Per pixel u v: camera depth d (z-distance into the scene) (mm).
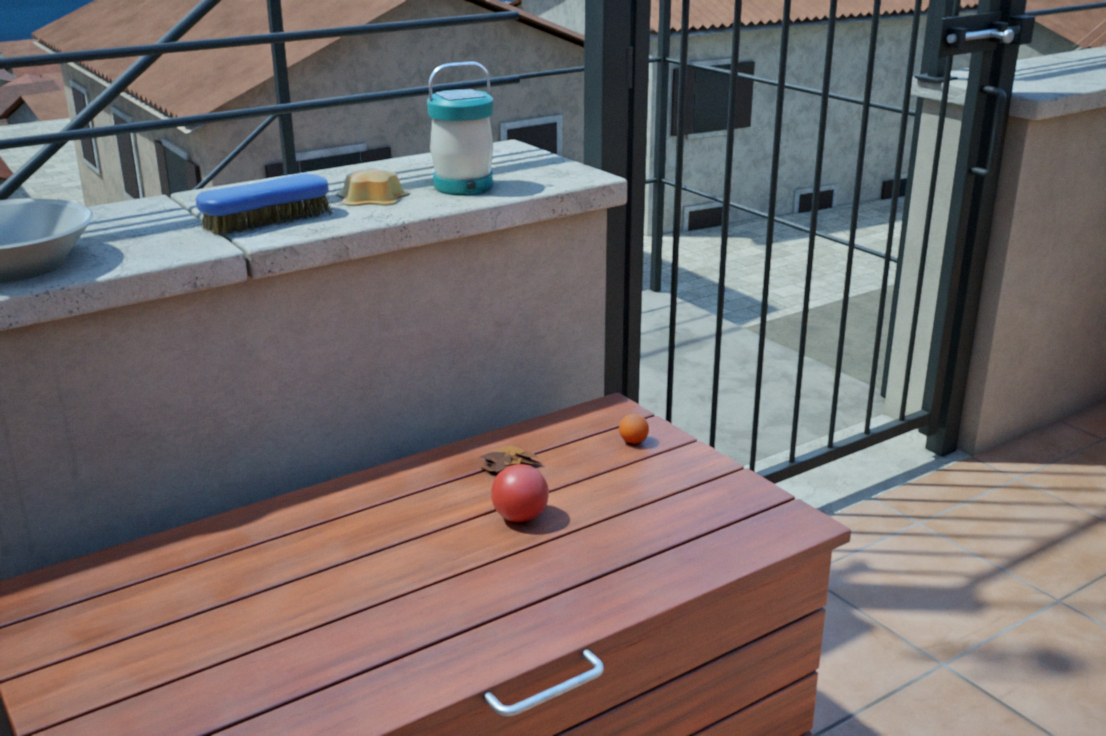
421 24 1754
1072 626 2046
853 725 1819
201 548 1389
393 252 1592
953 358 2517
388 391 1665
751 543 1394
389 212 1590
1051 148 2381
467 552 1379
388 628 1246
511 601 1290
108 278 1357
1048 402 2722
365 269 1576
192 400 1499
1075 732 1802
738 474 1547
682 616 1294
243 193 1498
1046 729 1809
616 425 1679
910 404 2735
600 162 1788
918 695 1882
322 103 1709
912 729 1810
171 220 1560
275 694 1150
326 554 1376
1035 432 2718
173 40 2521
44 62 1480
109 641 1228
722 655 1395
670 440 1636
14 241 1441
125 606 1284
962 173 2331
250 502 1599
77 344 1390
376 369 1641
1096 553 2255
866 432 2451
